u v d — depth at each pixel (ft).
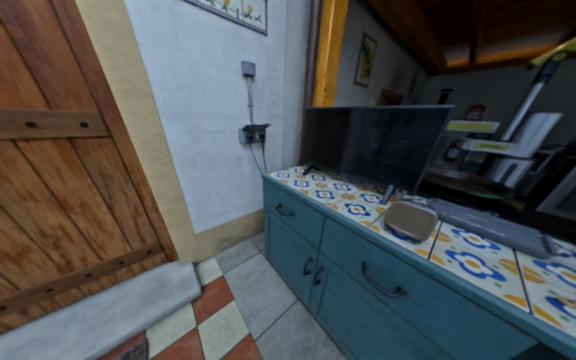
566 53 3.045
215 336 2.486
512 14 5.930
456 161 9.642
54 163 2.005
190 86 2.427
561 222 5.936
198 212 3.244
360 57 4.784
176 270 3.282
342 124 2.162
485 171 4.354
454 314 1.063
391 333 1.528
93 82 1.946
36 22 1.618
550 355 1.527
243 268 3.609
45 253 2.240
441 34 7.438
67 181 2.127
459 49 8.288
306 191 2.125
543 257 1.185
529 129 3.646
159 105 2.276
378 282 1.461
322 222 1.841
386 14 4.240
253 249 4.133
